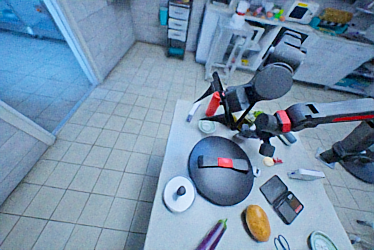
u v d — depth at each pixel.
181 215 0.447
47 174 1.124
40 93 1.614
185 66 2.409
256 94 0.264
